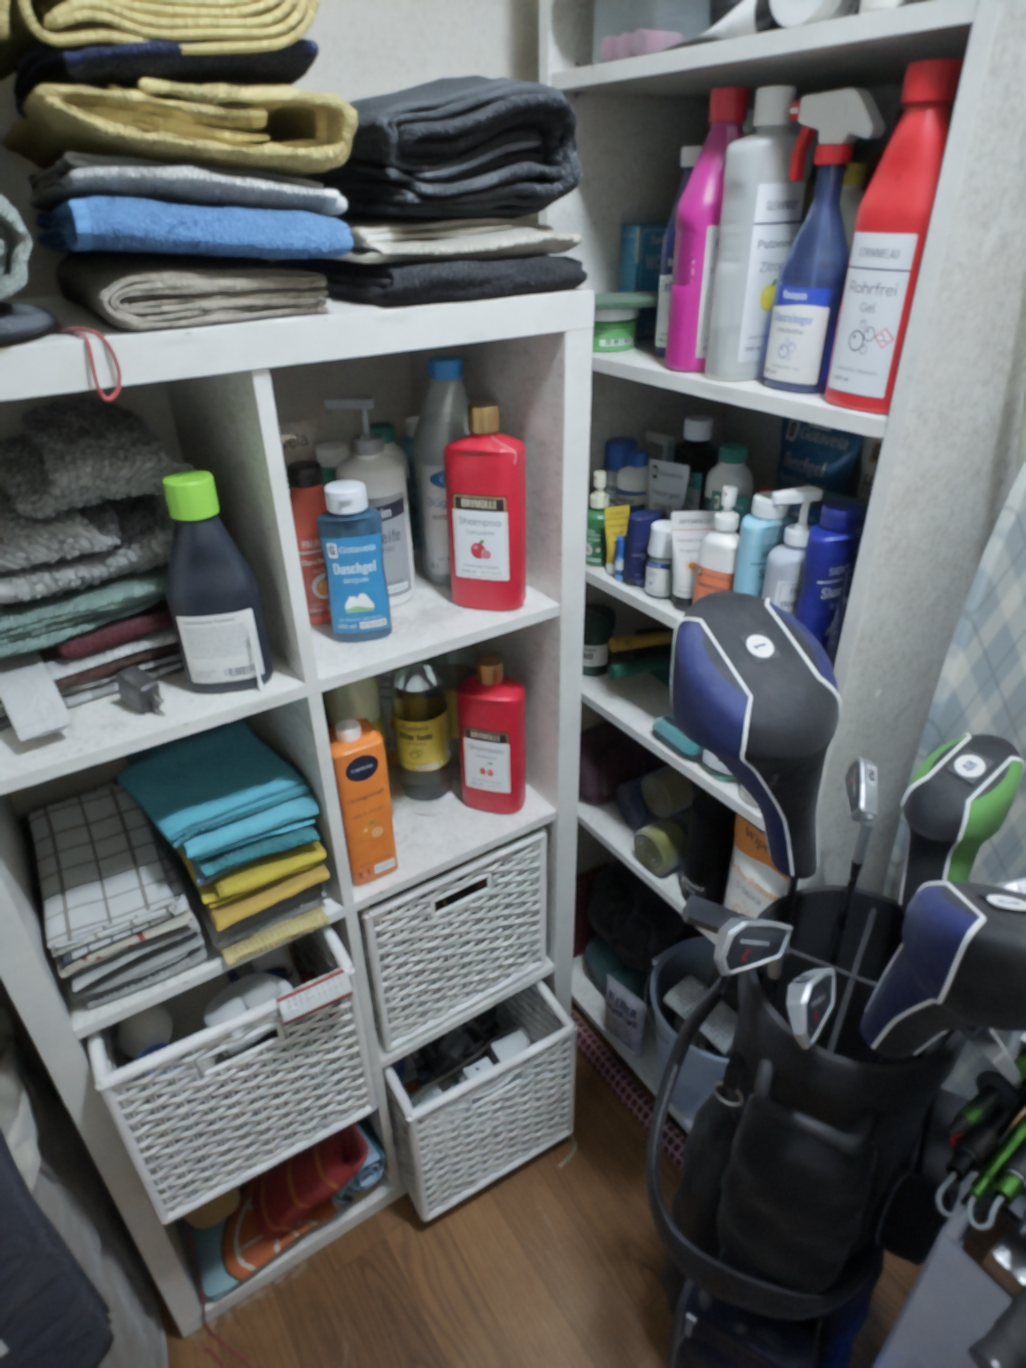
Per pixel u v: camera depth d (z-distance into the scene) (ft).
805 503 3.111
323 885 3.756
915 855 2.857
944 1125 3.004
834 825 3.497
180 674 3.115
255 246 2.281
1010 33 2.079
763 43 2.573
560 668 3.734
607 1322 4.354
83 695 2.940
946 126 2.305
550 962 4.791
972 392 2.673
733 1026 4.660
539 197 2.764
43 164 2.730
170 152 2.150
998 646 2.936
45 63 2.093
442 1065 5.329
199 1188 3.637
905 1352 2.855
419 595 3.678
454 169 2.559
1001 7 2.025
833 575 3.046
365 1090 3.930
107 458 2.728
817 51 2.514
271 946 3.428
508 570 3.409
